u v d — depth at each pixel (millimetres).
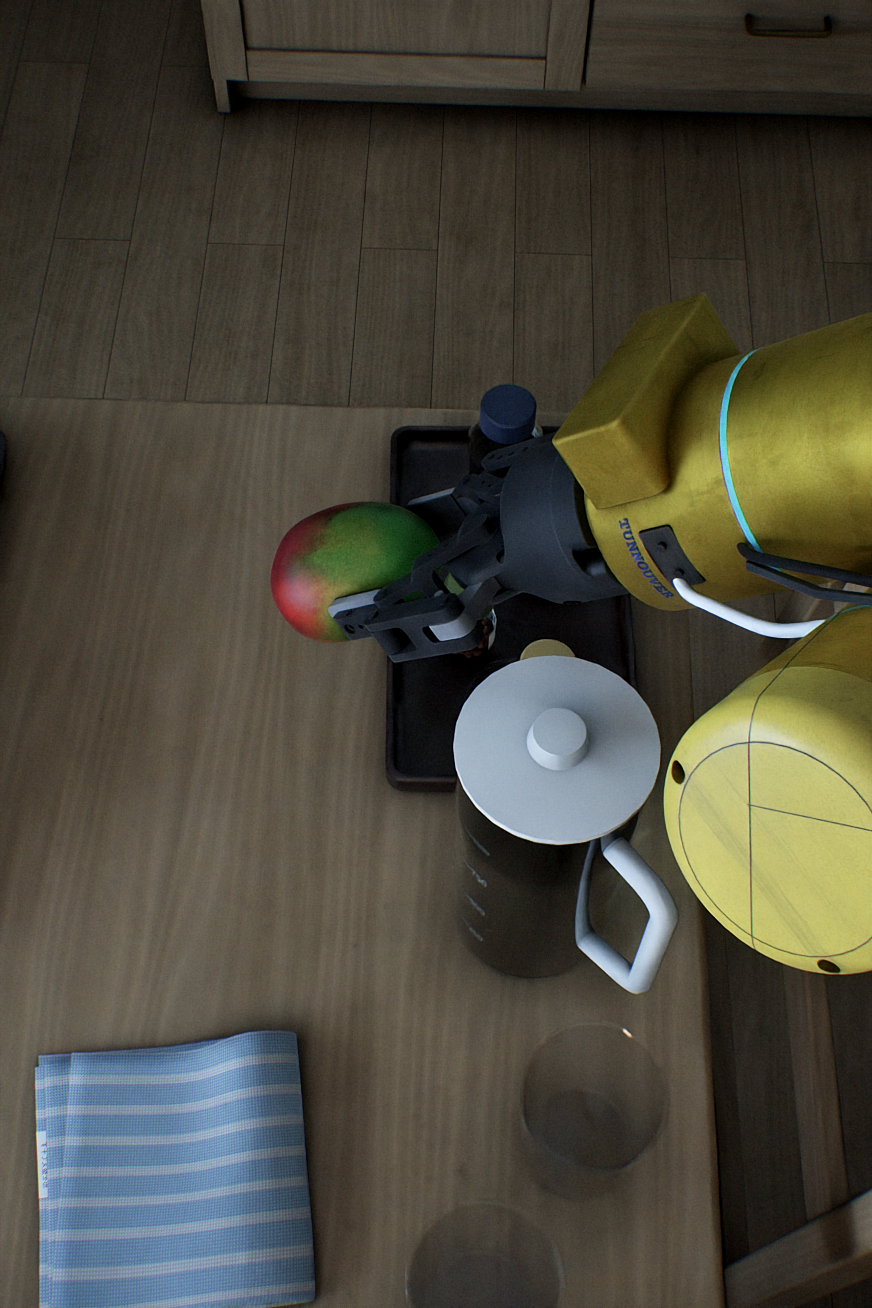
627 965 884
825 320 2186
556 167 2325
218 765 1015
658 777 1014
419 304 2193
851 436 567
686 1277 866
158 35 2456
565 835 750
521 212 2280
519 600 1072
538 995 943
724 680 1906
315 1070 920
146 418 1151
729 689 1900
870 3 2146
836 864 492
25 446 1138
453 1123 905
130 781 1009
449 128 2362
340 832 993
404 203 2286
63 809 999
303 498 1118
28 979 944
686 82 2271
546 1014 937
